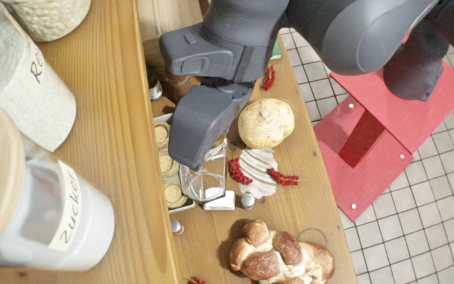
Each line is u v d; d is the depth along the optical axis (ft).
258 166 2.777
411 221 5.208
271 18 1.274
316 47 1.236
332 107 5.977
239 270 2.513
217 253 2.567
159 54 2.752
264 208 2.660
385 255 5.066
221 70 1.362
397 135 3.294
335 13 1.114
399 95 3.402
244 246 2.411
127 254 1.005
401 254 5.046
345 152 5.401
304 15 1.256
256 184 2.729
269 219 2.629
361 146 4.856
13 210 0.551
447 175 5.410
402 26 1.148
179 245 2.604
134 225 1.034
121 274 0.985
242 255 2.383
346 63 1.184
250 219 2.639
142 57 1.260
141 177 1.085
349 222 5.293
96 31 1.299
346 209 5.327
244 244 2.422
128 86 1.200
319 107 5.994
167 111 2.995
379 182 5.431
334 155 5.641
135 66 1.227
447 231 5.093
